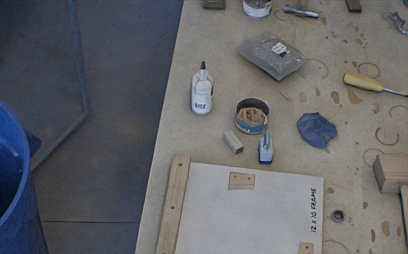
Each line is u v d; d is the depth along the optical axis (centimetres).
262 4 201.9
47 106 290.0
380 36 197.3
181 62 187.7
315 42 194.6
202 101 171.2
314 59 190.0
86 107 282.0
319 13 202.9
